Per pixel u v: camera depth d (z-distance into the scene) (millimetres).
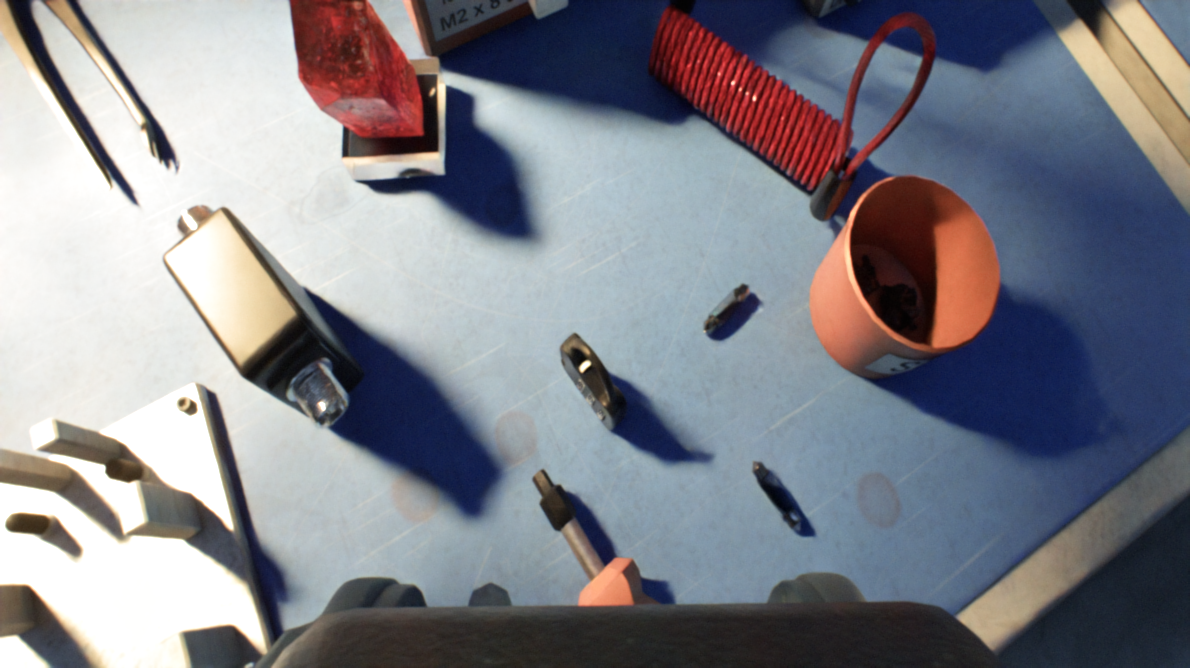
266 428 298
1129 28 409
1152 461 326
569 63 368
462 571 287
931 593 298
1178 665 1143
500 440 304
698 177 353
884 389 325
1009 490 315
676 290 333
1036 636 1140
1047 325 342
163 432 287
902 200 307
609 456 306
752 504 304
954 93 382
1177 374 339
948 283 314
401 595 86
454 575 286
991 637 296
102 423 294
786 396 321
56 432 248
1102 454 324
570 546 279
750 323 330
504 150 349
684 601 290
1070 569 308
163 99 343
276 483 292
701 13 385
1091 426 327
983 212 359
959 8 401
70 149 331
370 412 304
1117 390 334
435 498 295
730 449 311
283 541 285
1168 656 1146
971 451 319
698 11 386
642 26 380
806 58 381
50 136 333
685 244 341
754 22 386
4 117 334
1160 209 368
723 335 327
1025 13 403
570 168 349
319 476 294
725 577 294
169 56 351
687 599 290
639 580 276
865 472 312
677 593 290
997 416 325
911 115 375
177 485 281
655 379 318
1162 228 365
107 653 261
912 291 330
